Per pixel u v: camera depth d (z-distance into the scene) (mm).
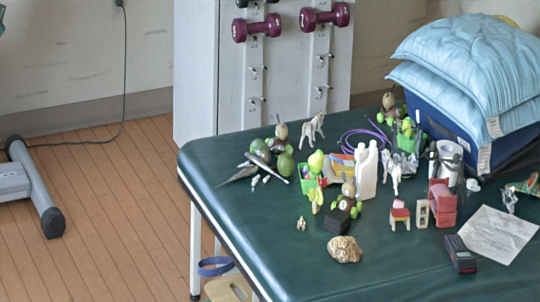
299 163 4610
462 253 4199
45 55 5969
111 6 6030
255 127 5305
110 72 6138
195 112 5414
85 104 6128
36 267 5145
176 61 5563
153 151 5988
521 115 4609
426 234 4358
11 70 5919
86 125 6159
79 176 5764
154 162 5902
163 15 6166
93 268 5157
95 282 5076
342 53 5407
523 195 4606
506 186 4609
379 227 4386
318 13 5243
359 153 4462
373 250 4263
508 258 4254
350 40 5405
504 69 4581
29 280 5067
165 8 6159
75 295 4996
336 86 5446
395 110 5013
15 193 5450
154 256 5250
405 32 6332
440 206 4370
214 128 5254
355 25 6194
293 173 4666
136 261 5213
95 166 5846
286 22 5244
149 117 6272
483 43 4652
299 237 4305
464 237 4351
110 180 5747
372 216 4444
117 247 5294
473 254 4264
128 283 5081
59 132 6102
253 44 5180
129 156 5938
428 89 4757
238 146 4815
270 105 5333
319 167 4537
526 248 4314
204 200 4560
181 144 5620
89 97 6131
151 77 6240
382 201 4533
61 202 5570
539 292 4097
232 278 4754
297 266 4155
